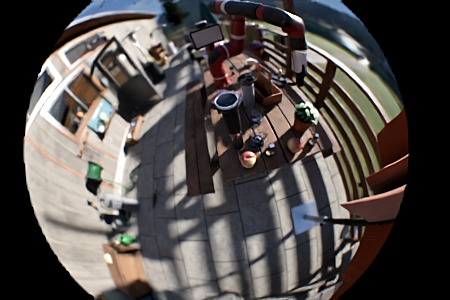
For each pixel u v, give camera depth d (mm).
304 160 1173
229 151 682
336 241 562
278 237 902
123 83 1975
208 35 590
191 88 1686
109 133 1803
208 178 972
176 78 3078
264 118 714
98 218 1039
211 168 1040
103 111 1624
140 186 1679
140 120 2339
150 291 664
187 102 1532
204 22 486
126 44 2124
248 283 693
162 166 1719
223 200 1265
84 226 690
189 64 3401
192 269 923
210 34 588
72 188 746
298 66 344
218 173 1428
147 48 3454
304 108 476
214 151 1578
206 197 1332
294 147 516
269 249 865
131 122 2534
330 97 766
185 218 1273
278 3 700
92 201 1000
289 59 1041
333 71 563
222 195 1294
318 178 1023
